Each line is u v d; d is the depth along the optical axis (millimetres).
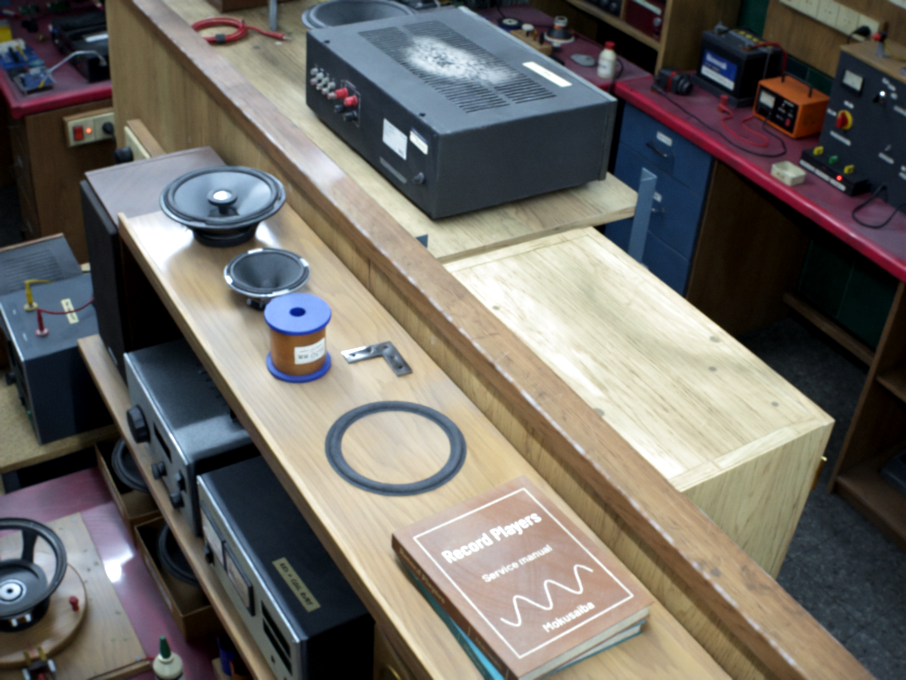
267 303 1294
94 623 1635
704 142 3269
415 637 928
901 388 2956
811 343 3915
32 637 1564
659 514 959
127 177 1606
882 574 2996
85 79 3431
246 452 1415
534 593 932
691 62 3835
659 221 3605
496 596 926
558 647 885
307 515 1048
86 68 3379
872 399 3068
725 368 1142
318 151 1473
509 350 1140
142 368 1518
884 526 3121
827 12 3424
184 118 1842
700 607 929
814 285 3893
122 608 1666
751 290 3803
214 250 1402
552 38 3958
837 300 3813
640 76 3751
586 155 1502
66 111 3350
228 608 1354
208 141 1757
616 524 1011
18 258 2266
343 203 1362
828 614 2865
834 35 3471
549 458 1086
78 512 1849
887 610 2883
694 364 1144
